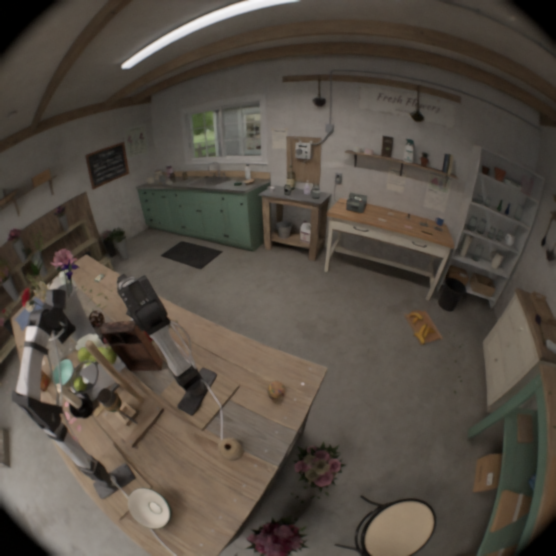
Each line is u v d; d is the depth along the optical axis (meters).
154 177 3.883
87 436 0.529
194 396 0.737
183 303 2.455
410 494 0.910
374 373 1.769
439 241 1.994
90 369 0.621
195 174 3.567
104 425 0.592
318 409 1.550
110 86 1.616
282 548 0.497
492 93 1.129
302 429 1.262
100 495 0.342
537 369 0.832
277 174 3.018
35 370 0.291
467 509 0.629
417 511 0.572
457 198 2.112
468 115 1.483
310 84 2.083
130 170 3.322
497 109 1.216
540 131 0.973
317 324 2.229
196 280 2.779
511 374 1.087
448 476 0.932
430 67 1.351
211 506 0.437
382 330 2.137
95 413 0.501
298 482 1.105
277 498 1.010
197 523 0.377
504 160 1.519
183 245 3.466
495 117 1.293
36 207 1.884
